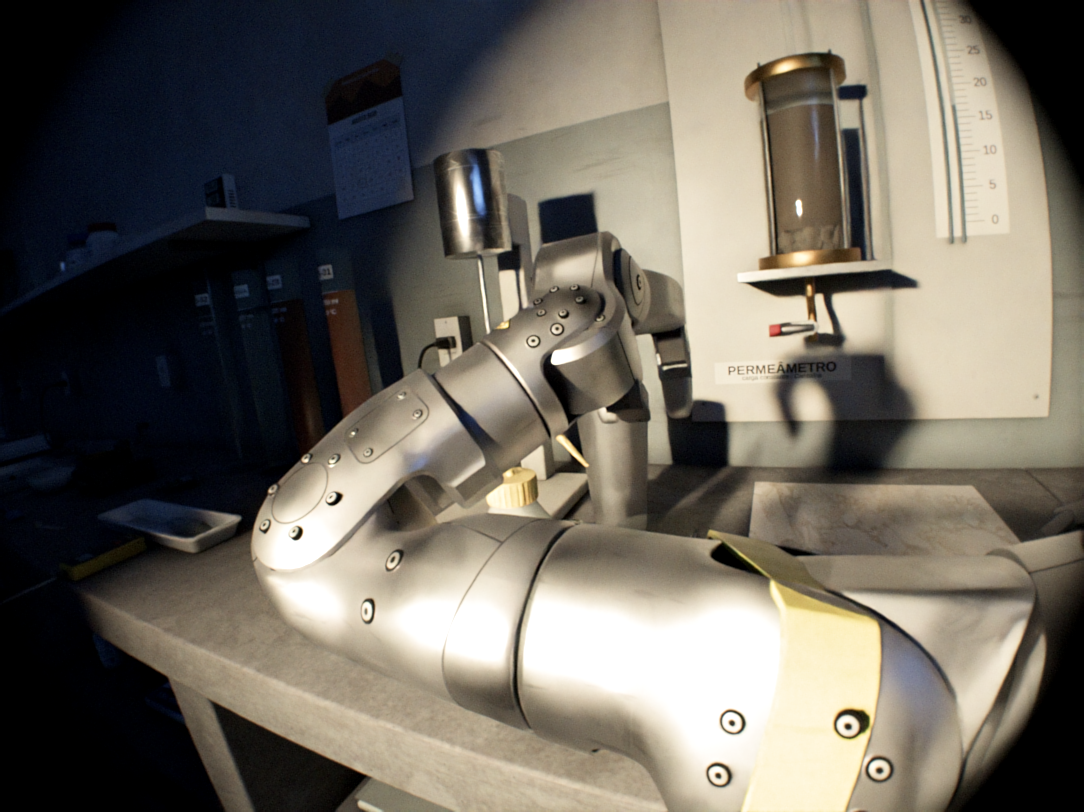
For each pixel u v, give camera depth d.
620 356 0.233
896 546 0.525
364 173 1.047
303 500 0.197
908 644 0.092
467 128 0.933
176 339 1.467
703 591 0.114
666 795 0.107
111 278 1.344
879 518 0.595
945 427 0.709
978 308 0.646
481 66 0.895
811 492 0.701
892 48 0.620
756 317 0.779
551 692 0.127
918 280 0.674
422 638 0.147
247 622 0.525
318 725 0.407
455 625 0.143
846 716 0.087
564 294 0.234
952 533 0.529
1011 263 0.616
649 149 0.809
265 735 0.641
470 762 0.335
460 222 0.638
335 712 0.391
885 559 0.123
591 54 0.812
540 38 0.840
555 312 0.228
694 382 0.839
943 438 0.713
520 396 0.218
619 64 0.797
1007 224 0.607
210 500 0.971
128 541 0.723
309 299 1.191
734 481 0.781
